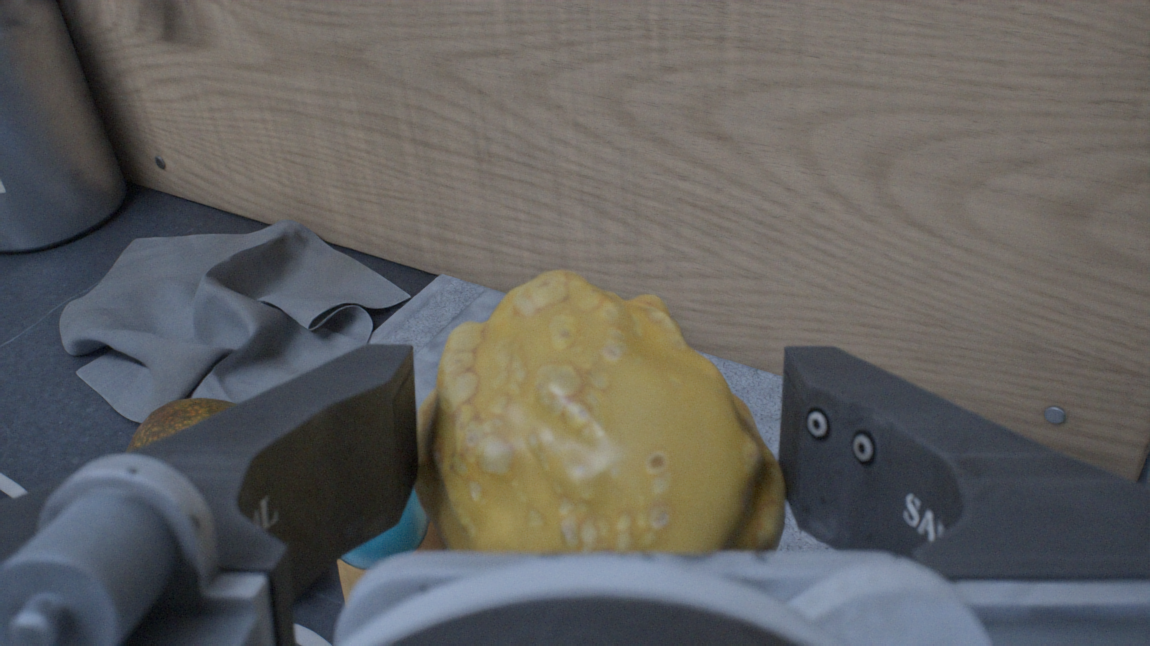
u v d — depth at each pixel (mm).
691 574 69
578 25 445
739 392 490
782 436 171
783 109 414
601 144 476
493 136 511
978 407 445
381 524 157
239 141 632
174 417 394
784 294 468
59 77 629
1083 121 352
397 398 158
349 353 168
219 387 519
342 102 559
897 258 424
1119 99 341
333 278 607
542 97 479
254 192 655
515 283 566
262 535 105
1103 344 395
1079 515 108
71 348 556
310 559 141
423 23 493
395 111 540
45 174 638
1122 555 99
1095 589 94
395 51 514
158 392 510
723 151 441
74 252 660
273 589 99
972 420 136
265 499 128
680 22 417
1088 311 391
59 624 79
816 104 404
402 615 69
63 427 512
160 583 90
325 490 144
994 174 381
